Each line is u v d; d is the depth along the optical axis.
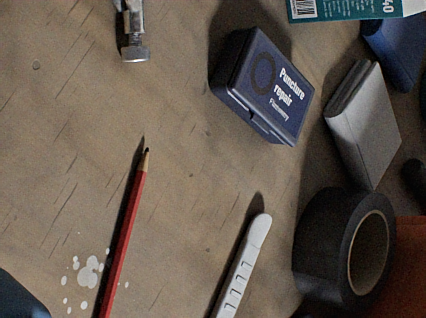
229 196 0.447
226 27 0.426
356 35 0.568
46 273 0.332
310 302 0.551
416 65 0.630
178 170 0.404
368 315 0.562
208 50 0.414
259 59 0.416
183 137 0.404
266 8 0.458
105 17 0.345
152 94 0.380
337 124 0.524
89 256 0.354
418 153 0.709
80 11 0.332
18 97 0.308
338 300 0.503
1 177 0.306
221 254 0.447
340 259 0.488
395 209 0.673
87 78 0.341
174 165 0.401
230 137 0.441
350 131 0.533
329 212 0.509
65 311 0.344
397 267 0.573
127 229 0.366
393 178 0.660
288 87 0.445
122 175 0.368
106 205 0.361
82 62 0.337
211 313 0.442
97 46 0.344
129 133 0.369
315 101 0.522
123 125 0.365
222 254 0.447
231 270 0.451
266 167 0.478
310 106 0.517
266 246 0.489
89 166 0.348
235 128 0.444
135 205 0.369
